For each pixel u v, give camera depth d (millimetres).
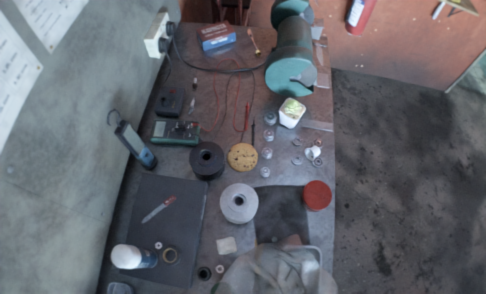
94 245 610
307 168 813
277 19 923
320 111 904
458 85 2175
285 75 780
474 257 1481
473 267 1449
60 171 466
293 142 838
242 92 930
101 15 519
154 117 881
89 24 484
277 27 959
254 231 730
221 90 932
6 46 287
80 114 515
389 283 1444
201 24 1088
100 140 611
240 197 702
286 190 782
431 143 1880
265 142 848
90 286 585
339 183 1732
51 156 435
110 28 568
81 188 546
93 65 533
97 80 560
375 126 1930
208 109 897
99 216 633
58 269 459
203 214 743
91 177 586
